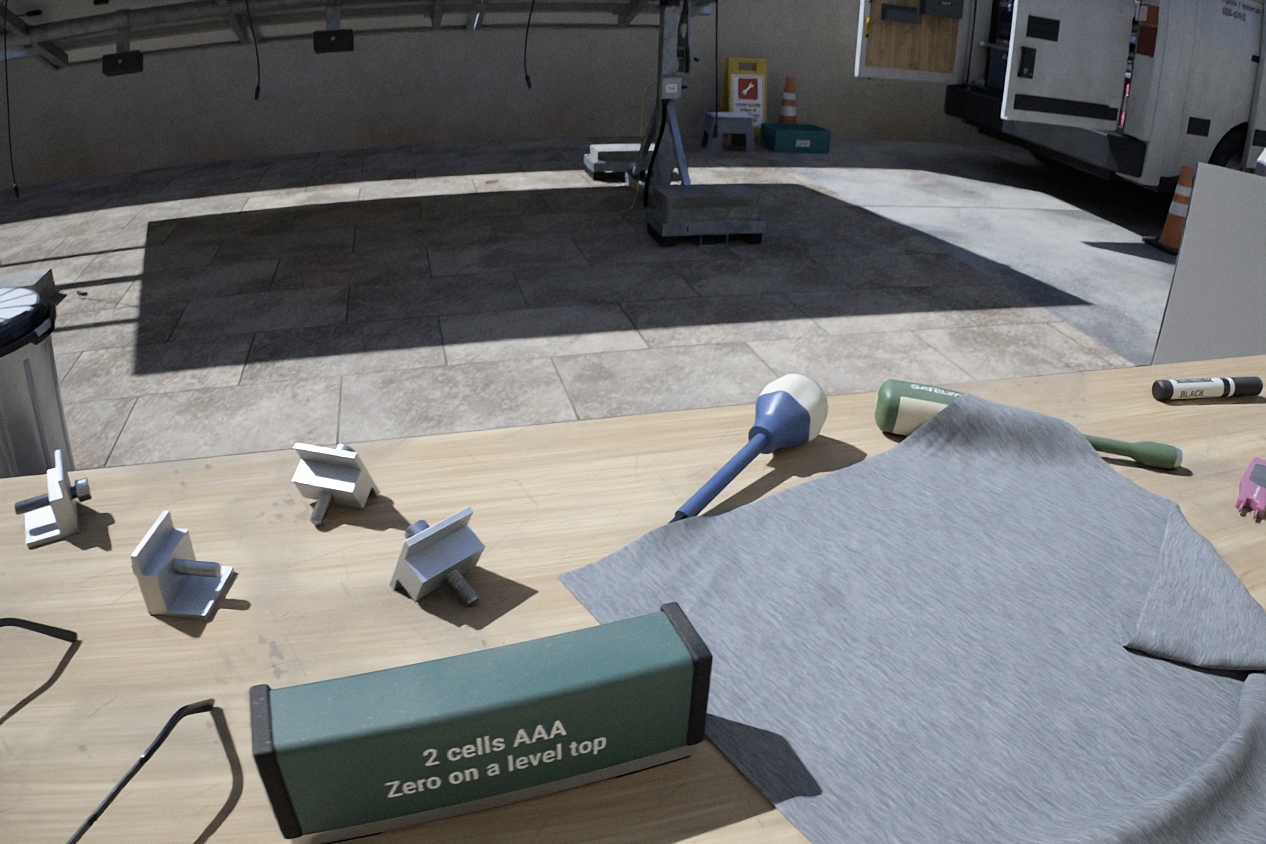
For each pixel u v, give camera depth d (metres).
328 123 5.308
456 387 2.345
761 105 5.774
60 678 0.344
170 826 0.285
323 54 5.098
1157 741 0.335
